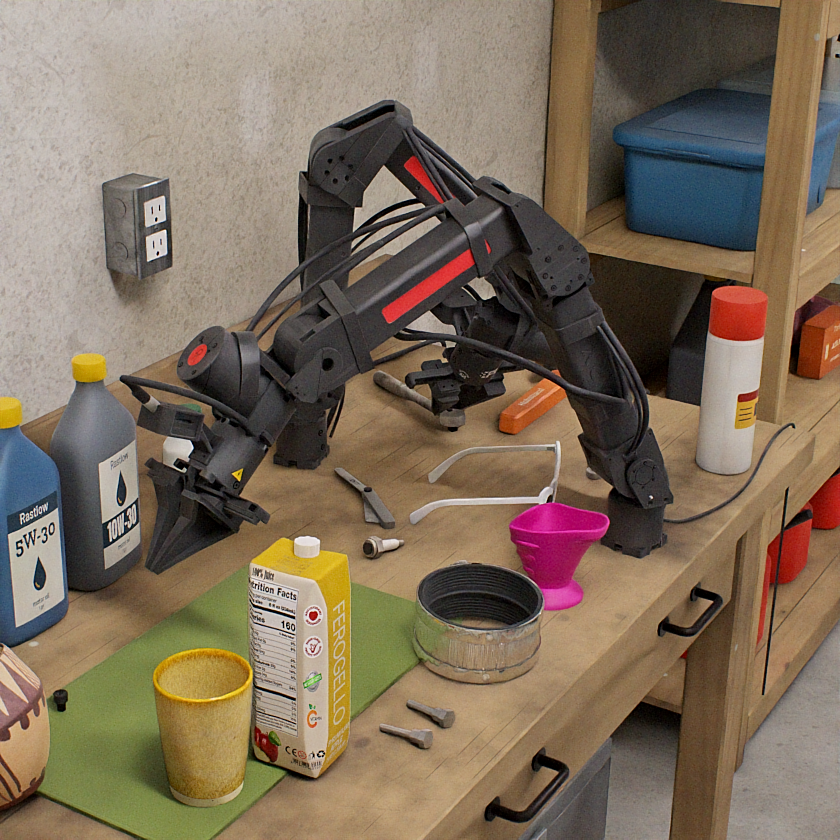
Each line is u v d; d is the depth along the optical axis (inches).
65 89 69.06
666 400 86.85
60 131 69.36
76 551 66.35
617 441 68.25
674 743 120.23
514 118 104.32
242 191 81.28
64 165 70.02
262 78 80.66
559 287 63.55
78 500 65.41
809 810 113.24
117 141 72.57
